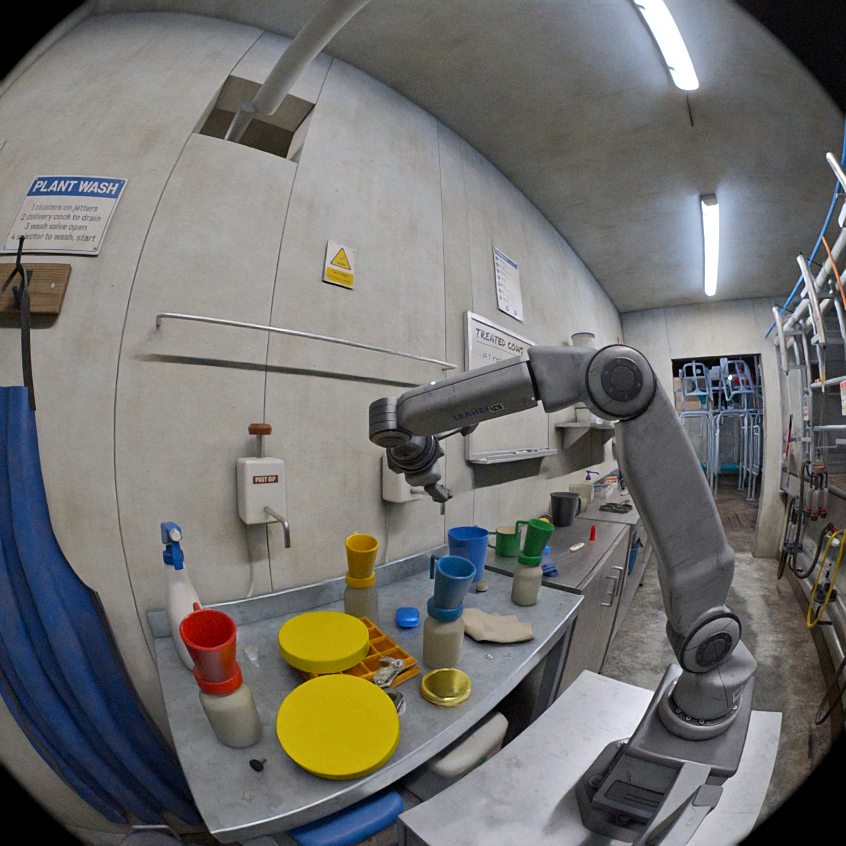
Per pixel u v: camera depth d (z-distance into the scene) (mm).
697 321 2464
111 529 395
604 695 450
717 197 1008
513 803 237
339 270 728
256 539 592
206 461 533
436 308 969
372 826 313
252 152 548
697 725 146
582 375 264
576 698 466
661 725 188
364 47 625
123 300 412
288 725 256
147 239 426
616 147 989
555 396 277
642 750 164
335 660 383
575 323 1894
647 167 1044
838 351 1142
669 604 219
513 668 437
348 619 500
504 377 290
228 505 558
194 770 165
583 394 264
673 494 224
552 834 153
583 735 355
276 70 408
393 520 839
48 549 271
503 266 1264
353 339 764
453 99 905
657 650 1239
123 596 389
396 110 865
